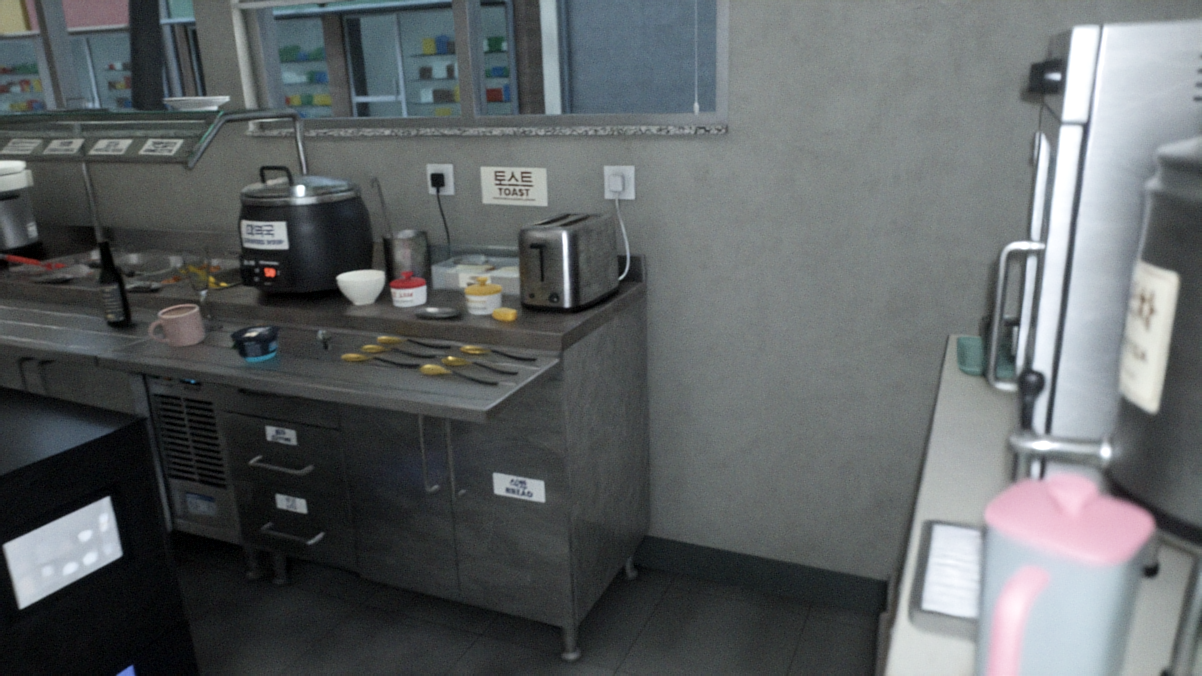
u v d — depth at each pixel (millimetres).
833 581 2407
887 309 2147
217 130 2357
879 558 2342
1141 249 786
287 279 2256
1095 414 1022
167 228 3090
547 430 1995
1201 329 713
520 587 2164
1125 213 952
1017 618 612
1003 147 1943
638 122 2327
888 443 2242
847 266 2157
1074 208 976
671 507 2565
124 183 3114
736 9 2092
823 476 2341
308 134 2696
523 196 2468
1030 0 1845
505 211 2510
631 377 2341
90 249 3151
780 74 2093
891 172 2053
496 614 2446
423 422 2140
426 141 2551
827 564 2410
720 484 2476
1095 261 977
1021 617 611
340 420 2253
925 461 1249
